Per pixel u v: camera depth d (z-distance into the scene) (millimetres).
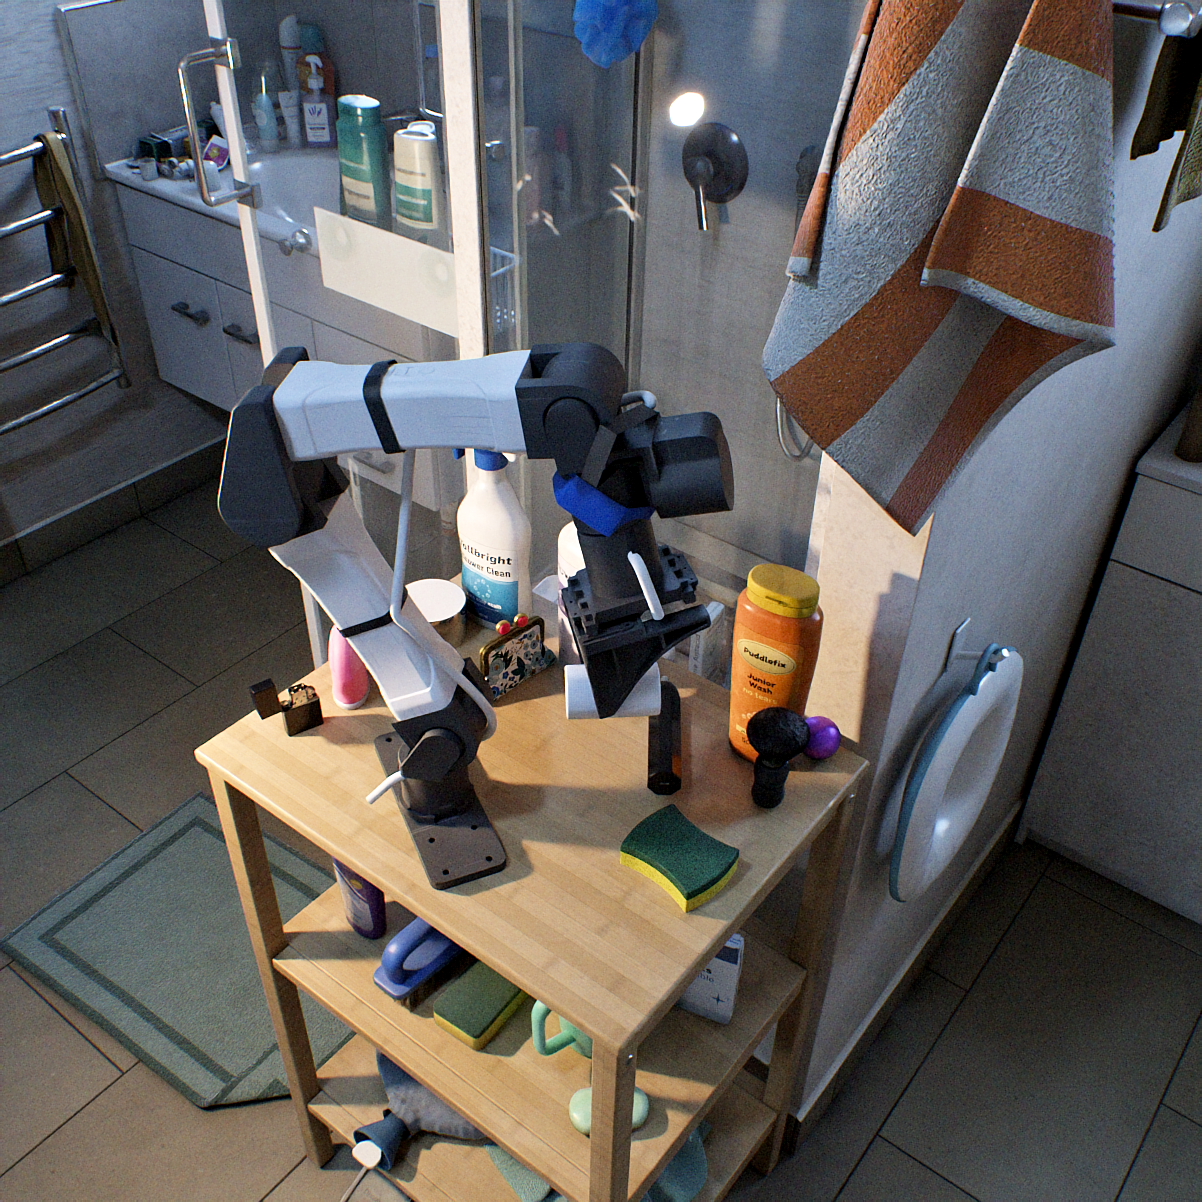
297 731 1226
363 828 1134
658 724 1204
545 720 1252
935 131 813
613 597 931
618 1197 1145
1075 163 814
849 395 908
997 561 1314
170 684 2468
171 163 2469
